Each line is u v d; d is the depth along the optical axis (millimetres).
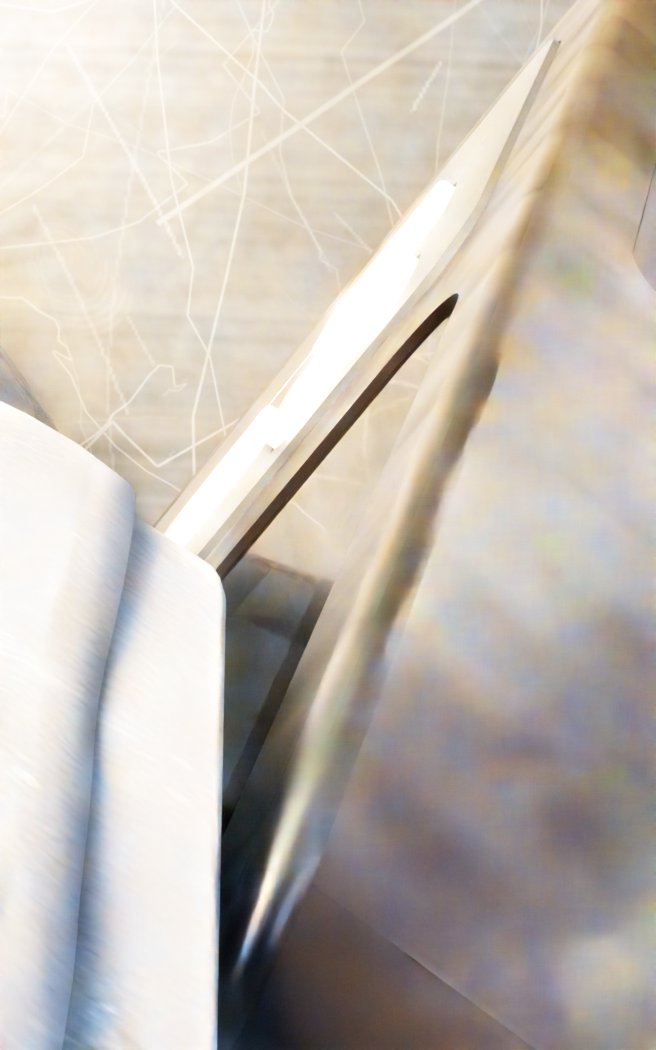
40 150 258
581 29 134
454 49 253
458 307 95
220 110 256
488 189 115
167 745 52
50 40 254
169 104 256
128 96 256
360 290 130
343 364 118
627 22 129
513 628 70
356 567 72
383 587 68
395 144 257
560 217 99
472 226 112
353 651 64
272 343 265
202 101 256
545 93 126
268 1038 51
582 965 59
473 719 65
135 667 55
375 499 78
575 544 77
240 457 128
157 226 260
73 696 50
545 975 58
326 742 60
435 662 66
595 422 85
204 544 119
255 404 157
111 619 55
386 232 260
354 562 73
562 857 62
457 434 78
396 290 117
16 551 55
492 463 77
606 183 106
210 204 259
